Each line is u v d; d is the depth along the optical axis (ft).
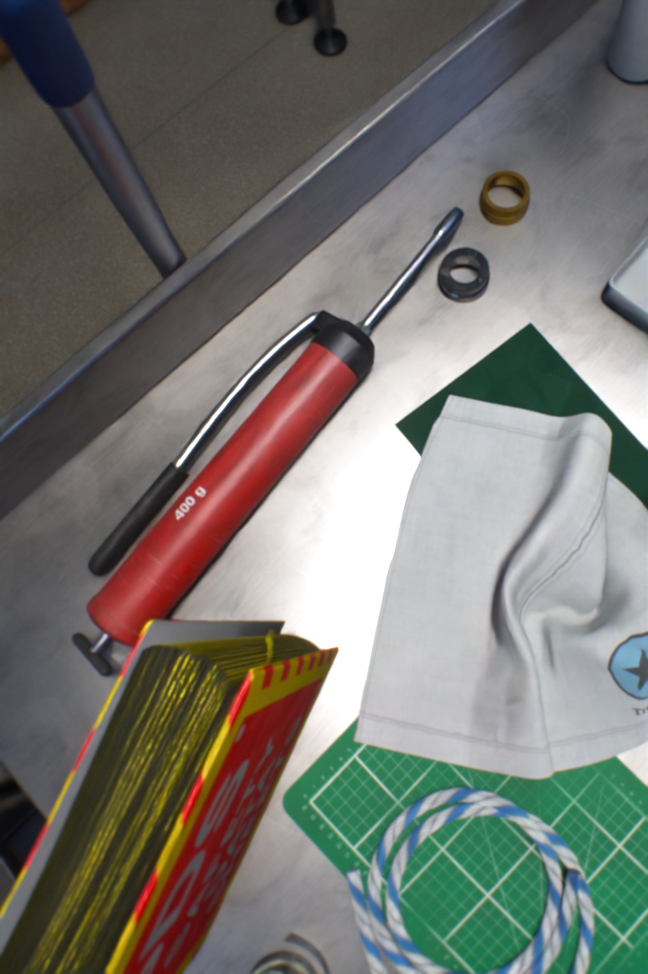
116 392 2.090
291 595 2.040
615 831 1.846
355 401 2.203
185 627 1.204
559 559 1.912
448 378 2.220
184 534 1.910
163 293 1.956
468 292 2.228
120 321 1.934
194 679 1.057
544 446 2.127
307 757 1.919
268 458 1.984
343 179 2.188
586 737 1.901
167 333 2.069
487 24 2.200
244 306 2.283
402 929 1.761
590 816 1.858
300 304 2.300
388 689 1.950
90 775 1.010
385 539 2.081
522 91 2.520
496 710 1.872
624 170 2.422
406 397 2.204
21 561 2.079
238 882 1.830
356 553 2.070
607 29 2.594
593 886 1.808
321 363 2.042
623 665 1.803
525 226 2.368
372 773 1.898
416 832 1.828
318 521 2.099
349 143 2.087
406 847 1.817
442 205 2.395
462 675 1.957
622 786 1.878
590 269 2.319
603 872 1.818
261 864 1.843
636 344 2.242
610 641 1.831
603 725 1.891
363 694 1.951
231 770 1.157
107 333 1.925
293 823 1.872
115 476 2.148
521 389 2.205
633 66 2.446
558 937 1.744
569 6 2.482
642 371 2.216
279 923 1.800
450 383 2.214
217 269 2.027
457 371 2.226
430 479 2.117
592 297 2.290
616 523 2.008
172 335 2.095
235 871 1.789
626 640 1.814
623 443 2.151
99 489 2.137
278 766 1.743
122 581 1.882
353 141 2.092
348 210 2.346
